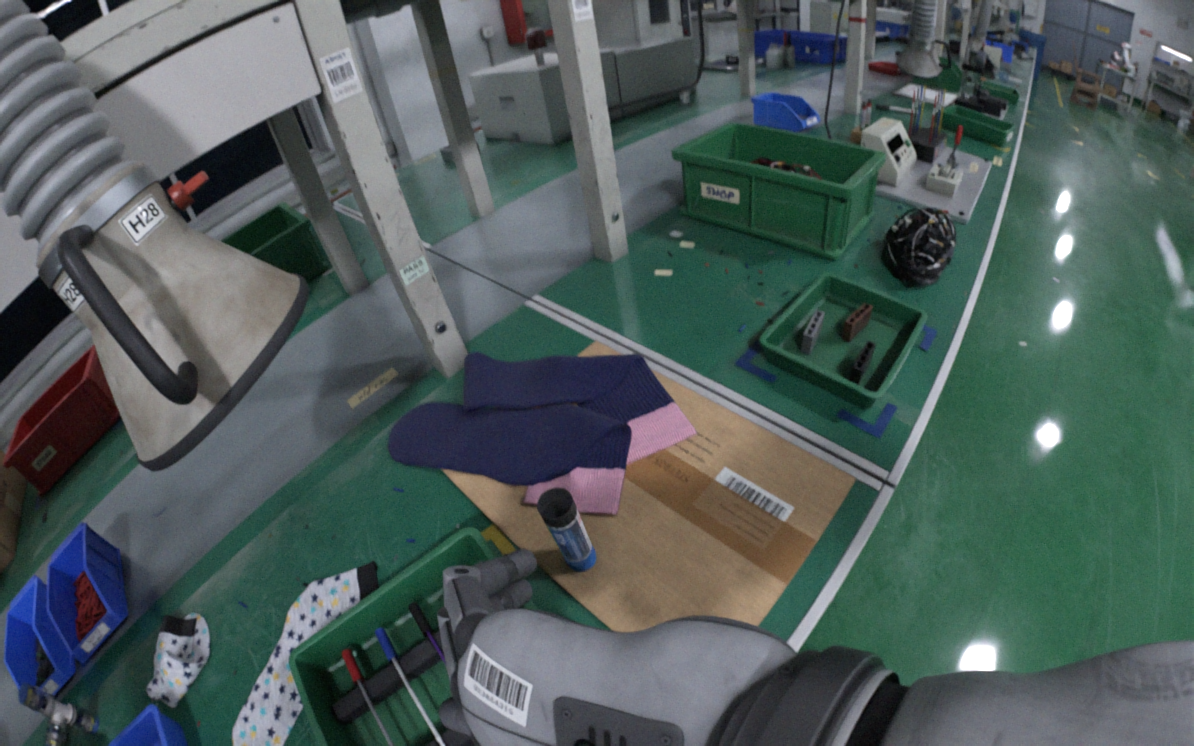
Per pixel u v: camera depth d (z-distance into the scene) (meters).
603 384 0.522
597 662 0.125
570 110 0.570
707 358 0.551
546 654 0.131
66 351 1.712
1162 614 0.757
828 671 0.098
